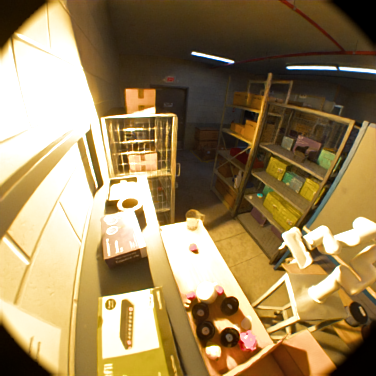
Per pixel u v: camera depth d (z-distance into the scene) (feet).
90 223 1.854
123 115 3.528
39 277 0.743
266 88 5.225
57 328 0.685
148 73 12.597
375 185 2.616
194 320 2.277
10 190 0.521
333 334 3.584
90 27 2.201
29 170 0.681
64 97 1.426
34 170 0.726
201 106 16.189
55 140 1.144
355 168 3.027
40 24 0.764
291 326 4.062
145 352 0.736
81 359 0.716
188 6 4.272
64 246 1.177
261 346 1.899
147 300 1.029
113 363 0.650
